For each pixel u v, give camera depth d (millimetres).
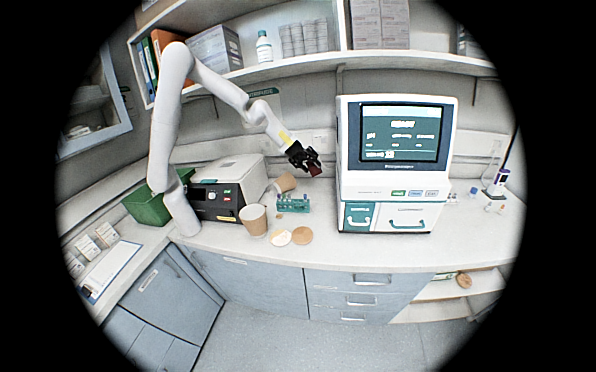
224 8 490
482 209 503
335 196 769
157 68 559
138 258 532
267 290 737
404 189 414
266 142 880
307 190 850
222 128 937
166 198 548
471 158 669
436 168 388
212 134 975
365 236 532
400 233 500
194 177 685
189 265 793
